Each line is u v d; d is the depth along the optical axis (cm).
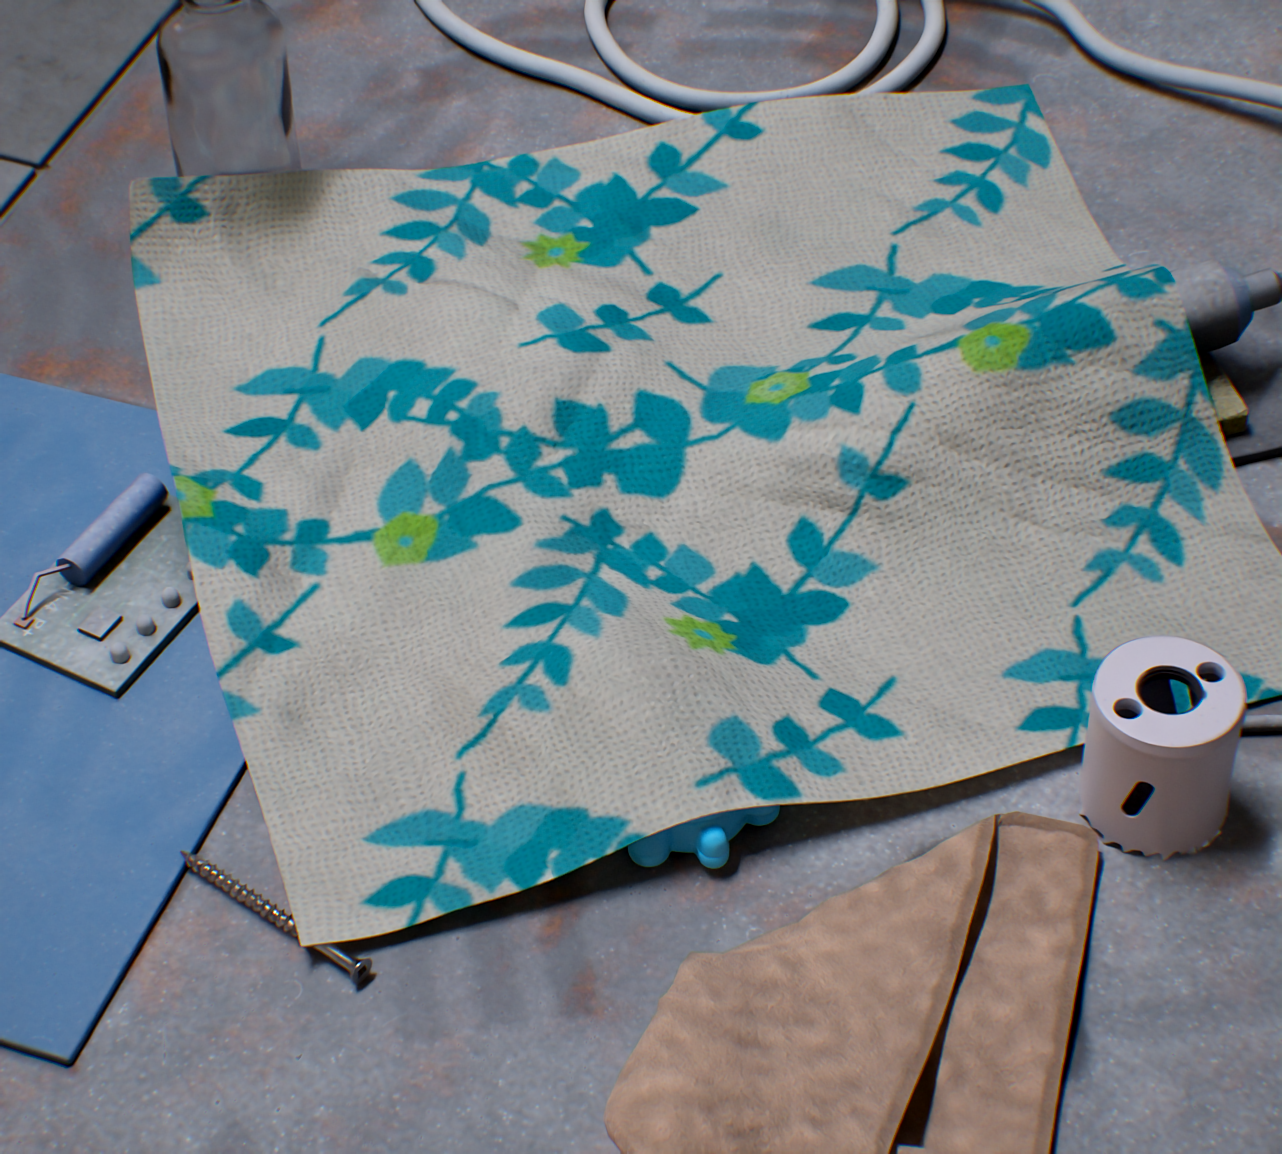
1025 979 74.8
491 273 93.7
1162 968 75.9
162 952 76.9
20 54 248.3
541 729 80.0
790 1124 69.1
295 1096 73.8
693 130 98.9
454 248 95.2
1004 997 74.3
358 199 96.7
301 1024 75.3
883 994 73.9
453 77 102.3
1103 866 78.2
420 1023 75.2
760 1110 69.1
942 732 80.6
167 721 82.0
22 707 82.5
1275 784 79.9
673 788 77.7
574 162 98.5
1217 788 77.0
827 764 79.2
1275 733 81.2
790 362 91.0
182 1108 73.6
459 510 86.3
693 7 104.7
